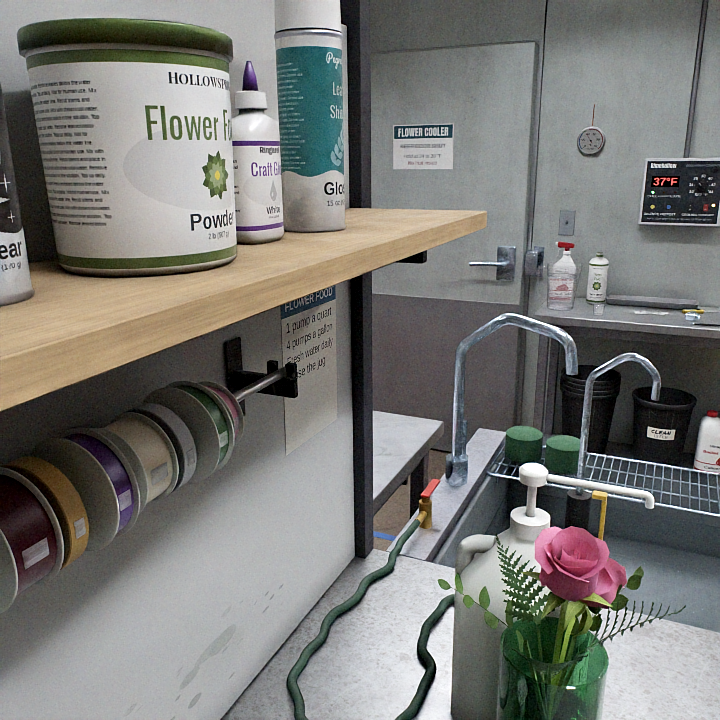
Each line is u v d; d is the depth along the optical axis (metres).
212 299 0.384
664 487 1.577
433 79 3.230
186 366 0.690
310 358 0.928
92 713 0.623
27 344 0.284
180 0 0.622
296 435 0.917
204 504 0.745
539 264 3.341
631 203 3.105
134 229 0.427
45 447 0.484
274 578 0.908
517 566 0.750
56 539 0.431
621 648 0.938
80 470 0.475
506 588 0.744
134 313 0.338
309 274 0.483
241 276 0.437
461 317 3.490
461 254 3.402
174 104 0.416
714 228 2.992
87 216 0.427
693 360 3.174
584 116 3.090
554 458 1.523
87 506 0.482
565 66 3.068
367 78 0.951
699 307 3.054
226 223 0.470
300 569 0.975
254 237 0.588
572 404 3.115
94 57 0.396
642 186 3.002
